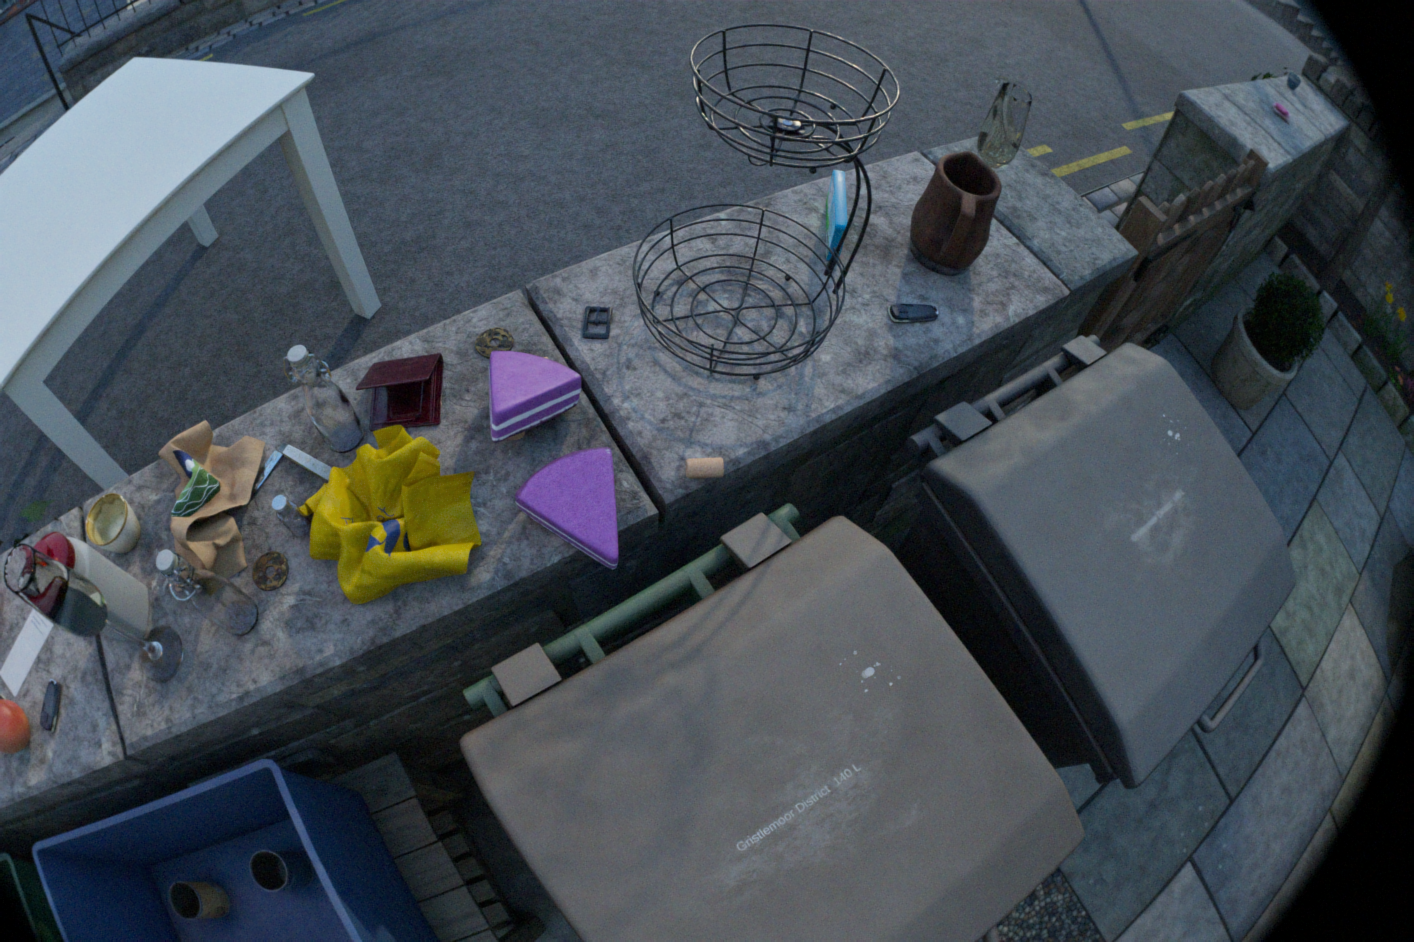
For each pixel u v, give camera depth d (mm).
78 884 675
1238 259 2339
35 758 635
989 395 938
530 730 662
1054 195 1233
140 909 792
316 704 862
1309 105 1957
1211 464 806
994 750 630
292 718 864
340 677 800
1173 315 2140
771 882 570
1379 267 2248
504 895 1394
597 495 820
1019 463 803
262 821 957
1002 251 1130
